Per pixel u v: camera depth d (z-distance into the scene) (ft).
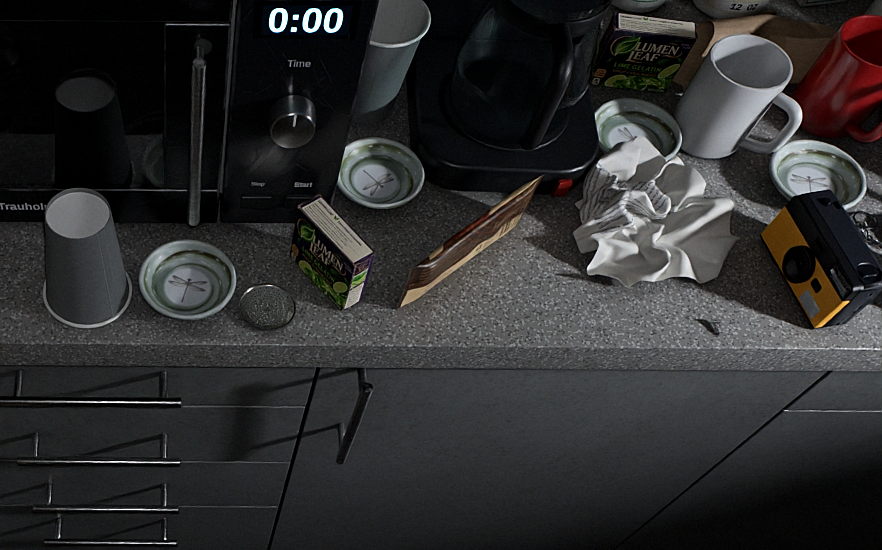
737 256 3.078
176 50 2.462
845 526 4.548
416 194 3.095
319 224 2.834
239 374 3.332
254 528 4.636
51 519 4.555
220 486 4.192
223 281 2.983
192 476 4.100
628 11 3.570
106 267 2.776
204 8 2.348
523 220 3.143
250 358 3.001
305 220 2.864
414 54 3.300
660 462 3.936
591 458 3.908
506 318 2.973
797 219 2.928
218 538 4.762
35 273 3.049
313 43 2.439
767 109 3.081
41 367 3.301
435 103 3.193
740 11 3.498
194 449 3.865
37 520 4.568
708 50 3.238
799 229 2.927
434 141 3.119
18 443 3.830
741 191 3.197
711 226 3.070
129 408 3.560
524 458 3.914
